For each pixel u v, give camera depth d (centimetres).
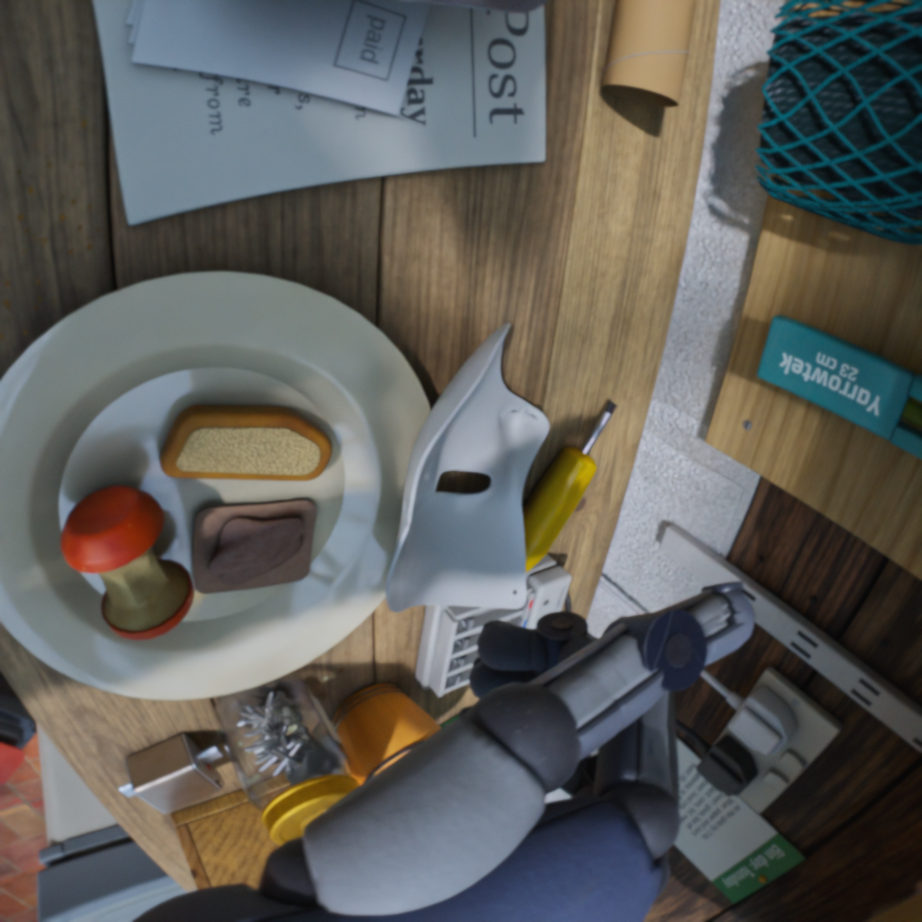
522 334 32.4
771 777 38.7
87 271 18.3
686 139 32.0
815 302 30.7
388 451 29.0
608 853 7.5
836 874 34.5
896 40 17.6
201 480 25.2
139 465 23.0
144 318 19.0
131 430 22.1
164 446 22.7
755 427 36.6
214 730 33.7
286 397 25.7
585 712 9.3
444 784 7.8
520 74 23.3
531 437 34.2
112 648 24.8
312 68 18.1
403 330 27.9
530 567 39.2
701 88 30.6
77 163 16.1
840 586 34.1
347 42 18.2
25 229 16.1
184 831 34.1
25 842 132.1
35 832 132.7
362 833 7.2
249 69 16.9
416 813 7.4
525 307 31.5
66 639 22.7
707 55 29.4
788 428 34.4
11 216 15.5
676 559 45.6
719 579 42.0
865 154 21.2
